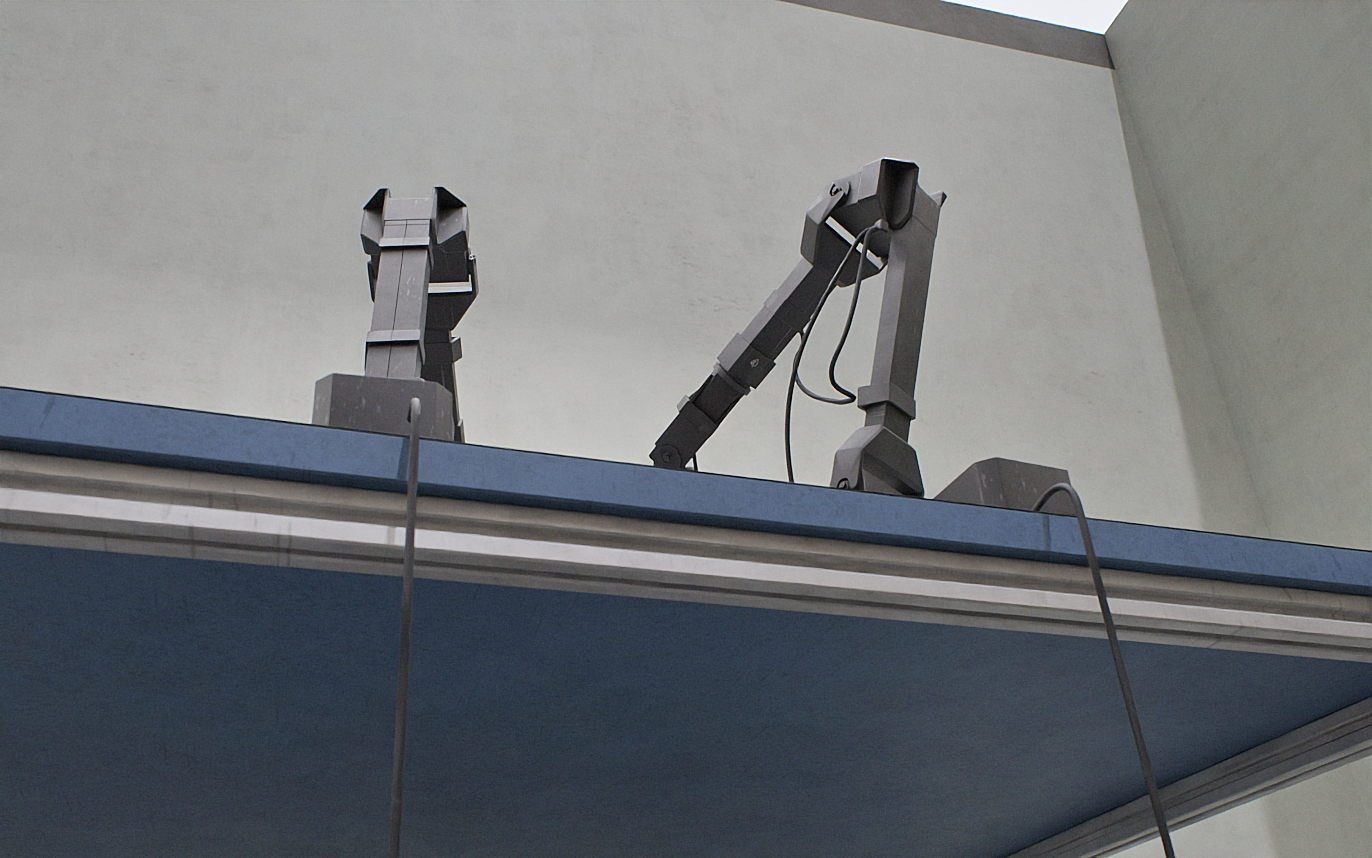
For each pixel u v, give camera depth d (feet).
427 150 7.891
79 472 1.996
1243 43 8.969
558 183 8.073
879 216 3.614
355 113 7.870
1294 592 2.712
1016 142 9.621
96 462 2.013
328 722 3.187
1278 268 8.435
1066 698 3.304
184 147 7.361
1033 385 8.389
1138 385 8.672
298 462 2.087
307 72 7.922
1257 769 3.782
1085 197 9.526
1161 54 9.871
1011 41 10.246
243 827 4.027
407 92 8.084
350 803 3.852
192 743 3.274
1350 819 7.354
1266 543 2.712
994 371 8.352
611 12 9.035
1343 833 7.291
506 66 8.460
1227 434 8.676
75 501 1.971
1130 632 2.615
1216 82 9.210
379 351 3.126
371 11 8.348
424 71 8.219
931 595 2.406
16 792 3.561
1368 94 7.828
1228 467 8.519
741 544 2.326
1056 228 9.254
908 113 9.429
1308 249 8.191
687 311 7.850
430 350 3.792
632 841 4.473
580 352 7.451
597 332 7.563
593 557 2.213
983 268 8.820
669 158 8.475
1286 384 8.274
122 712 3.043
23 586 2.409
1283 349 8.327
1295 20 8.493
